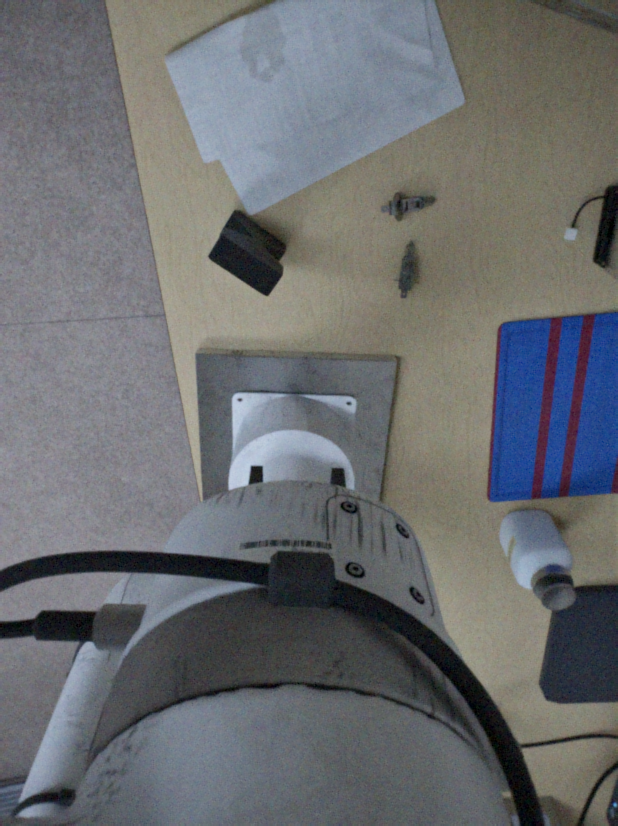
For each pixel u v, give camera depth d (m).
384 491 0.700
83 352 1.418
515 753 0.101
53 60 1.130
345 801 0.079
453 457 0.677
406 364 0.620
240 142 0.515
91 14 1.095
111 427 1.519
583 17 0.463
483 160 0.525
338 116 0.503
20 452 1.556
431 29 0.477
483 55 0.487
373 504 0.161
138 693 0.102
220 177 0.531
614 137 0.516
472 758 0.097
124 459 1.567
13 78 1.144
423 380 0.629
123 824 0.082
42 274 1.327
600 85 0.498
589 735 0.915
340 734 0.086
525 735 0.926
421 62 0.487
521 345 0.607
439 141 0.517
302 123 0.507
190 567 0.109
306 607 0.106
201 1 0.469
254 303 0.588
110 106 1.166
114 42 0.483
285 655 0.097
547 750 0.944
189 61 0.481
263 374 0.609
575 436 0.660
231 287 0.580
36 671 1.972
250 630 0.102
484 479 0.692
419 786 0.084
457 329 0.601
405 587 0.137
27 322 1.382
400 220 0.532
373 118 0.508
